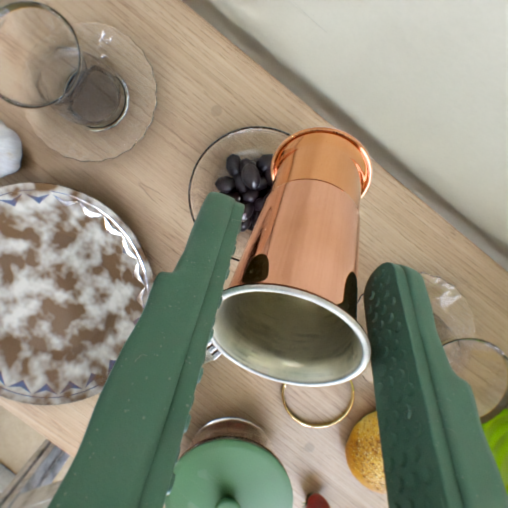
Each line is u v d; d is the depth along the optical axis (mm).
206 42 298
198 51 299
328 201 118
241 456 285
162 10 295
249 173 262
